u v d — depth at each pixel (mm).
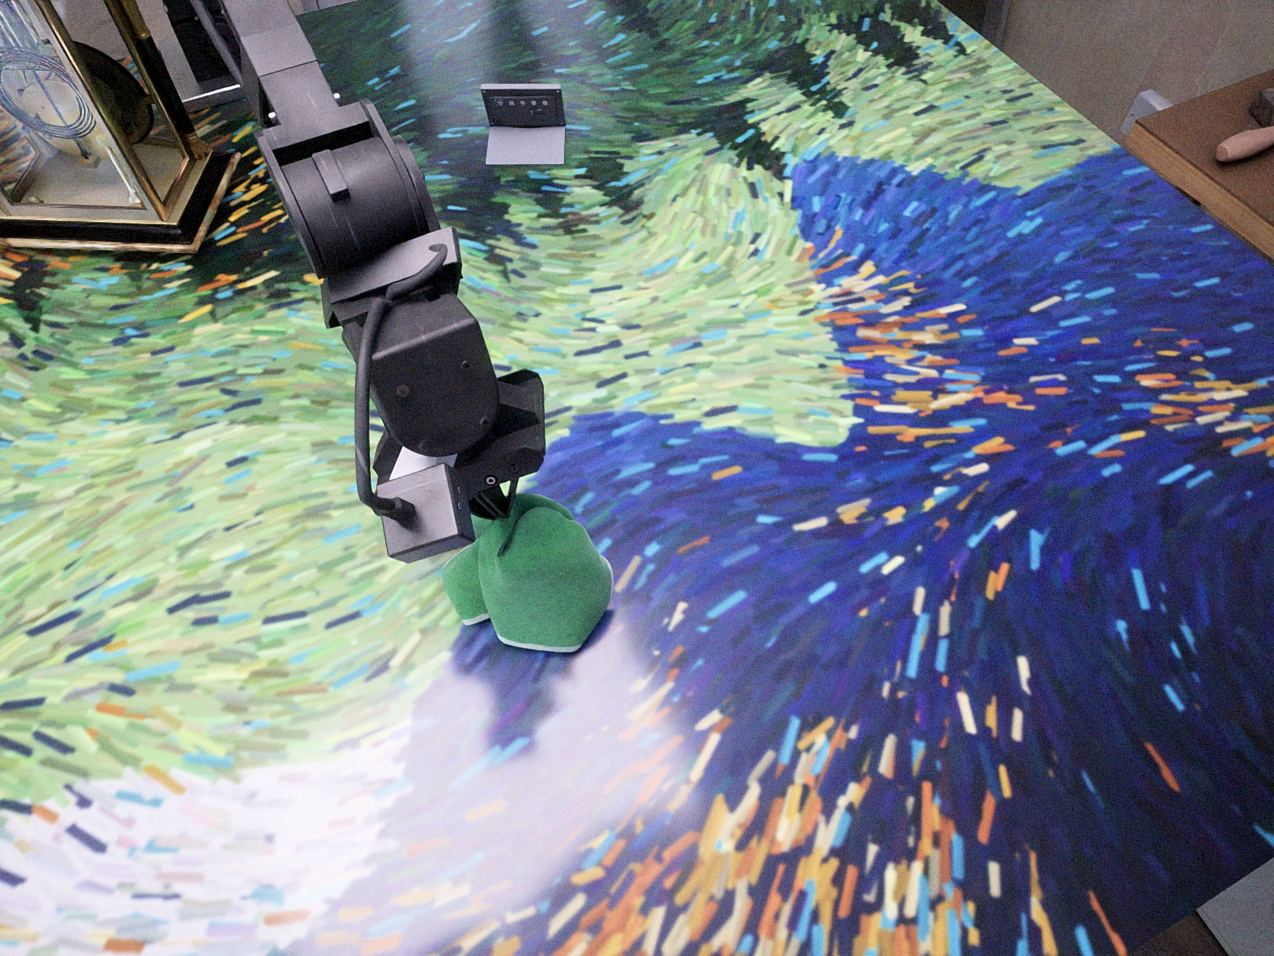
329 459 743
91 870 568
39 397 779
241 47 468
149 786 597
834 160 959
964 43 1082
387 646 652
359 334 442
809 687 635
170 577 683
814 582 681
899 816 587
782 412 771
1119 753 610
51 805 590
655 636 656
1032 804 591
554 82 1037
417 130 987
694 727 619
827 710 626
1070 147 972
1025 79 1041
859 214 911
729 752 610
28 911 555
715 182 939
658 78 1041
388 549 456
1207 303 843
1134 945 545
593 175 945
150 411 771
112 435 757
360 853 574
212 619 663
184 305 840
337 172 433
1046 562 691
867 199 924
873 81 1039
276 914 554
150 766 604
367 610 668
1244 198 1040
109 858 572
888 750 610
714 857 573
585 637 644
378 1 1132
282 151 454
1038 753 609
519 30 1096
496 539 593
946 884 564
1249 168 1070
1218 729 619
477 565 631
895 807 590
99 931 549
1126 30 1725
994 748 611
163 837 579
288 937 547
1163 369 798
